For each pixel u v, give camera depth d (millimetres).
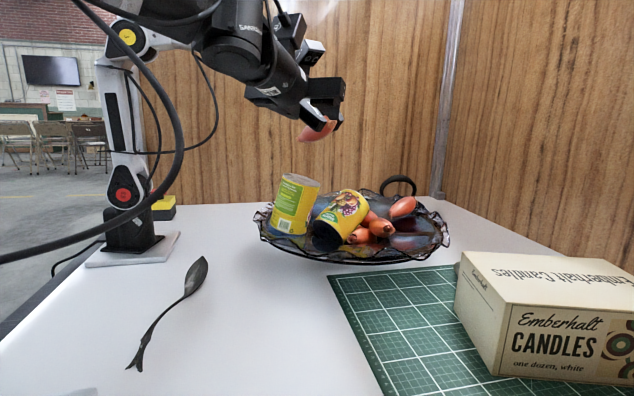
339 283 559
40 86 8225
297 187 572
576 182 669
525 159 790
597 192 630
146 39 550
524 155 793
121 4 246
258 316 468
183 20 260
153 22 251
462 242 756
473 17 954
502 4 847
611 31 598
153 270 592
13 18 7779
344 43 973
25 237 2615
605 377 356
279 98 402
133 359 375
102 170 5362
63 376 357
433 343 419
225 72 334
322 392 345
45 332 425
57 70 8141
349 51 982
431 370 375
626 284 386
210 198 1003
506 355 360
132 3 244
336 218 610
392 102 1051
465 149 1006
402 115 1070
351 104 1024
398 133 1083
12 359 379
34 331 426
